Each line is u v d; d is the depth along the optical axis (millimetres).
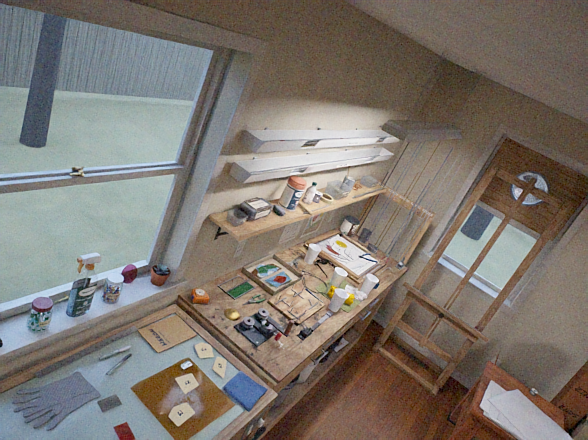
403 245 4296
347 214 3963
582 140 3445
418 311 4327
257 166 2224
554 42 649
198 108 1878
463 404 3572
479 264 3756
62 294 1798
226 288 2519
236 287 2557
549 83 1391
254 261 2883
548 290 3730
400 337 4451
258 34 1716
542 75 1236
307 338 2425
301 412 3150
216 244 2358
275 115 2128
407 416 3545
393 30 2653
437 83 3907
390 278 3460
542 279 3739
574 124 3455
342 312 2782
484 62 1840
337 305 2723
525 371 3923
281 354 2235
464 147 3880
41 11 1187
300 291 2760
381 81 2931
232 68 1811
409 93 3511
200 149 1963
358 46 2414
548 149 3556
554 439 2969
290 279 2848
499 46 1021
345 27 2199
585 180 3595
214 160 1935
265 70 1875
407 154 4137
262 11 1664
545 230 3522
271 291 2629
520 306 3859
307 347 2361
